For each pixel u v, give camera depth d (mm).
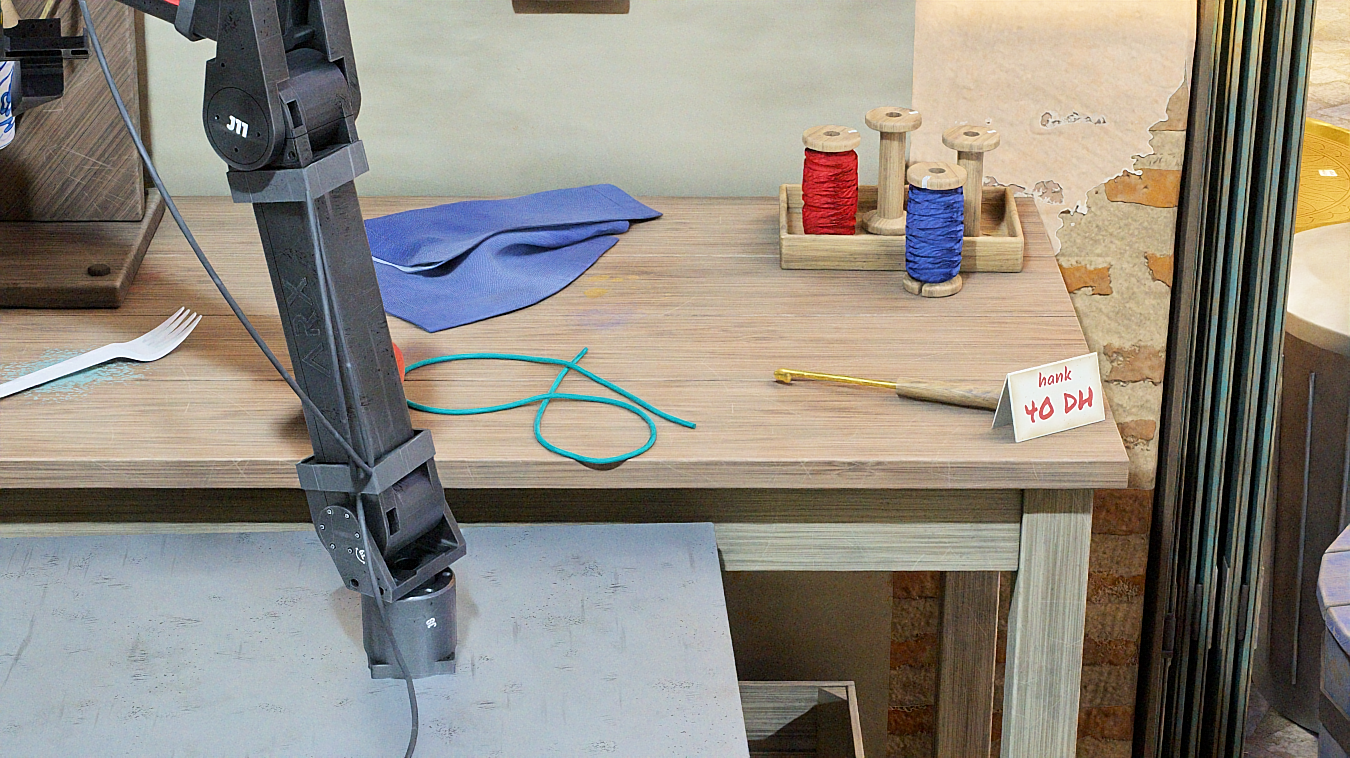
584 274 2326
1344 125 5236
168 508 2042
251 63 1684
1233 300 2640
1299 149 2582
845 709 2595
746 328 2220
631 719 1772
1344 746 2137
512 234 2329
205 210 2463
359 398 1737
